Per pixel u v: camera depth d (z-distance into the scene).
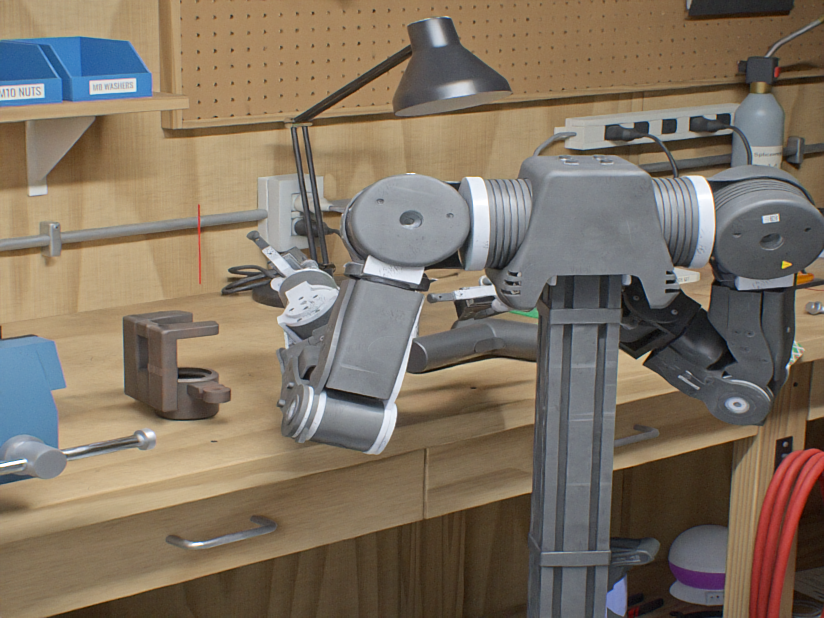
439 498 2.128
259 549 1.978
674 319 1.917
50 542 1.811
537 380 1.893
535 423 1.908
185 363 2.251
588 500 1.879
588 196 1.767
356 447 1.783
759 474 2.491
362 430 1.769
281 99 2.626
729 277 1.854
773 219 1.793
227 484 1.864
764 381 1.912
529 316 2.510
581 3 2.948
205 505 1.919
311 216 2.680
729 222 1.791
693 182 1.810
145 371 1.995
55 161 2.400
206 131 2.590
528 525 3.177
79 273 2.513
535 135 2.984
